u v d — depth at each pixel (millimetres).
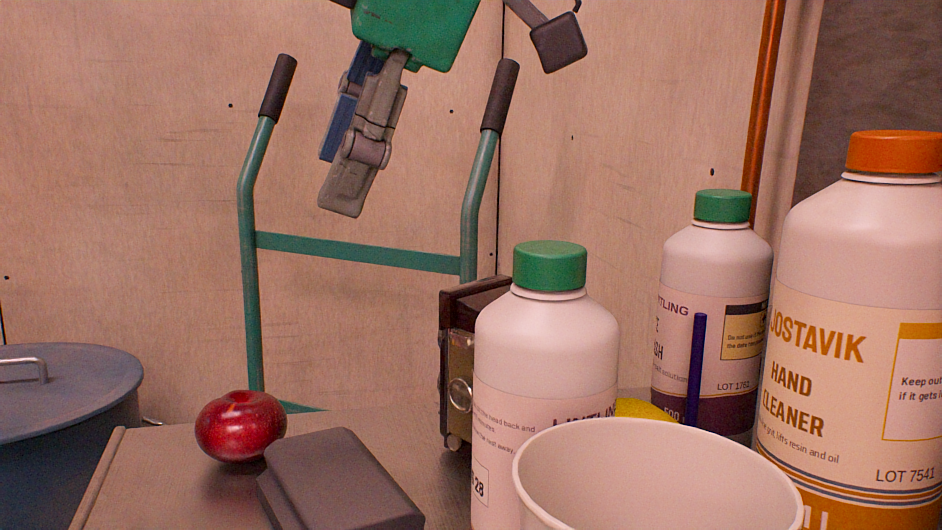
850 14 624
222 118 1480
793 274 424
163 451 590
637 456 371
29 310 1503
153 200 1494
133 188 1482
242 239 1257
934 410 410
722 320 546
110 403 1206
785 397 437
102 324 1536
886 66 591
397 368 1686
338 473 486
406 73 1527
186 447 595
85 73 1418
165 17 1419
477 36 1536
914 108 567
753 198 702
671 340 568
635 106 993
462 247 1094
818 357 417
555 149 1283
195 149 1485
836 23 639
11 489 1132
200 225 1523
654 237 956
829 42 646
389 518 441
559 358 369
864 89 611
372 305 1636
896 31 582
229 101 1475
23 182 1444
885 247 389
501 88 1119
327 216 1568
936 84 550
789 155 704
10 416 1168
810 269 413
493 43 1546
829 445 422
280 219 1550
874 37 601
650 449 369
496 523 403
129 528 497
